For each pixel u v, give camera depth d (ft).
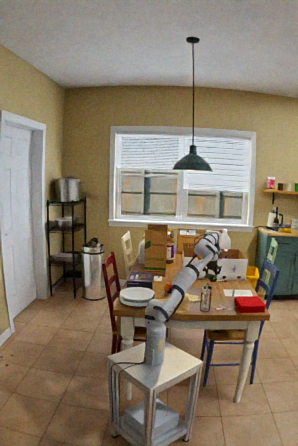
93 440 5.183
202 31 6.939
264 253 12.194
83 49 8.441
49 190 12.494
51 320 10.531
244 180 13.083
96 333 9.837
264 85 11.118
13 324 9.390
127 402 6.500
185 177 13.356
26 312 10.981
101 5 5.674
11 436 4.923
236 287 7.238
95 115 13.210
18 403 6.028
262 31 6.371
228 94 12.465
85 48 8.366
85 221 13.866
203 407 6.284
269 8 5.117
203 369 7.871
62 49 8.312
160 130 13.013
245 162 12.980
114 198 13.799
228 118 12.662
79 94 13.103
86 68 10.348
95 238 12.706
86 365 7.966
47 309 11.412
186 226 13.614
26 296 11.429
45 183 12.020
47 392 6.612
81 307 11.816
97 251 12.247
